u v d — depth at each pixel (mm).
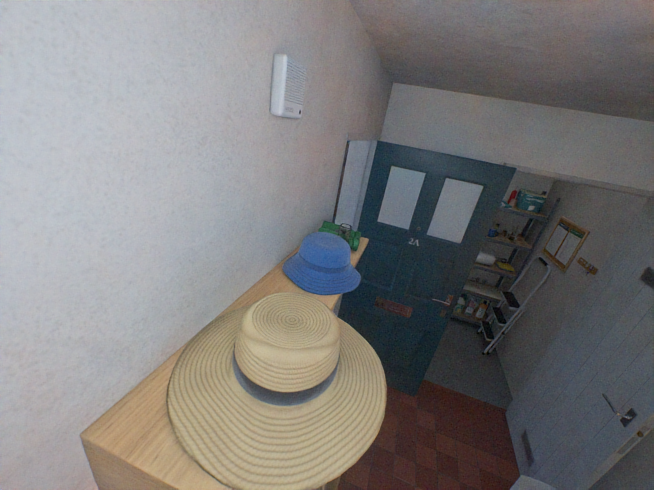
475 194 1792
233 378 406
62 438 314
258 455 337
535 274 2911
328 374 402
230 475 317
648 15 561
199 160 394
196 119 369
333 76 793
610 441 1419
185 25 316
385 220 2049
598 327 1734
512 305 2917
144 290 366
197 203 414
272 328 402
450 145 1870
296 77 532
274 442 350
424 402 2460
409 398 2470
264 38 456
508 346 3029
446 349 3142
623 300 1612
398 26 866
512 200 3081
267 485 316
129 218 317
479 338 3429
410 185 1905
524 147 1752
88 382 325
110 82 260
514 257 3492
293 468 333
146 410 369
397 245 2075
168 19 296
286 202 725
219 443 337
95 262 294
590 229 2282
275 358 360
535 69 1028
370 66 1158
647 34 635
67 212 257
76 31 227
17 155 214
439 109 1814
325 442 360
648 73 862
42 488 308
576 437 1636
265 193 604
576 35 704
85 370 317
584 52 797
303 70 550
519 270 3154
